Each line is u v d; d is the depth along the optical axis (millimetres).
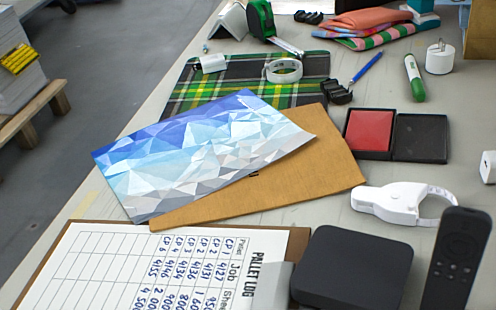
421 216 607
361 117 747
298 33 1009
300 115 780
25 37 2475
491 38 834
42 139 2517
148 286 564
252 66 919
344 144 691
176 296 550
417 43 928
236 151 732
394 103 791
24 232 2025
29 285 585
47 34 3497
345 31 941
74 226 649
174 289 557
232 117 794
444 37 935
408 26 951
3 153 2460
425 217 605
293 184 668
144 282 569
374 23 940
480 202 614
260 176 687
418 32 960
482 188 632
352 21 933
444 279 454
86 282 578
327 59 910
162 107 853
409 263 525
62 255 613
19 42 2439
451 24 971
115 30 3429
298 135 739
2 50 2342
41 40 3431
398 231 593
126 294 559
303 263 530
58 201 2147
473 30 832
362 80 852
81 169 2299
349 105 800
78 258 607
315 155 698
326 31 972
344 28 954
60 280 584
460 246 424
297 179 674
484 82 809
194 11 3534
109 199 689
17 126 2351
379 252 538
